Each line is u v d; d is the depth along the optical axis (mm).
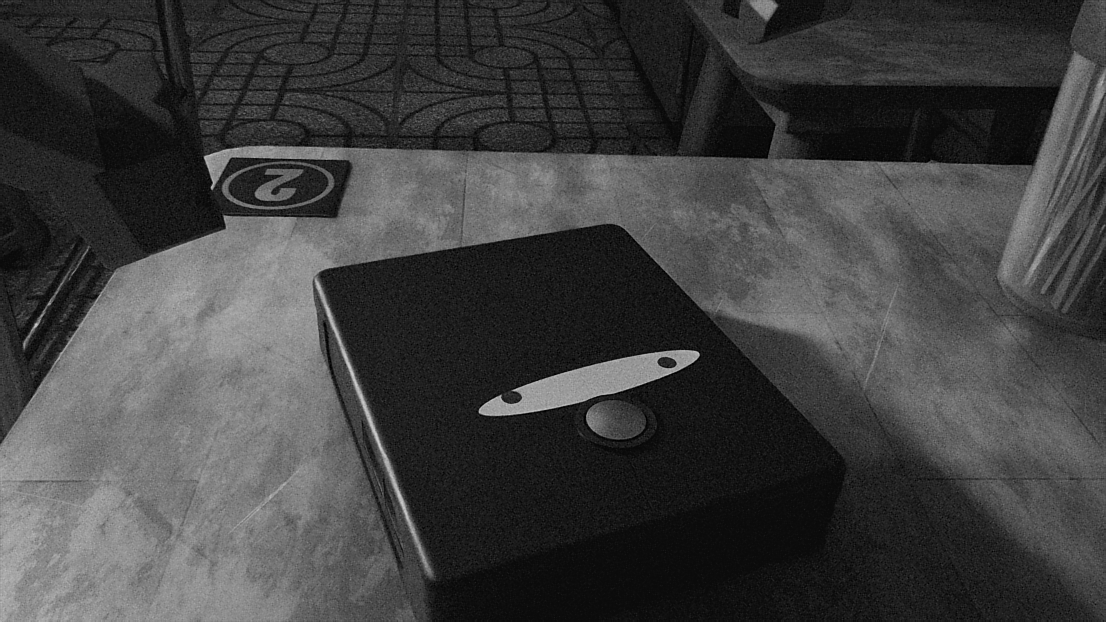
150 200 108
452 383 163
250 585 147
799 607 149
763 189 277
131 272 220
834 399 195
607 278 195
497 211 256
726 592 151
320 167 271
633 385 165
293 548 154
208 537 155
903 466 179
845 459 179
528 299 187
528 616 137
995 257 250
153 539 154
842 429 187
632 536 137
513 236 245
